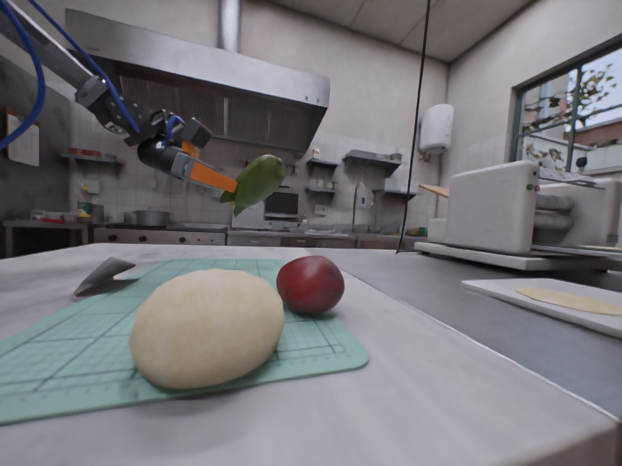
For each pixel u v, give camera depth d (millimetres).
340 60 2558
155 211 1862
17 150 1439
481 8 2238
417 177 2977
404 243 2289
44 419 113
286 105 2172
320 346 190
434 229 934
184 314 131
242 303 144
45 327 194
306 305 231
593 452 125
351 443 110
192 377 123
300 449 106
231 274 181
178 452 101
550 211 850
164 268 423
